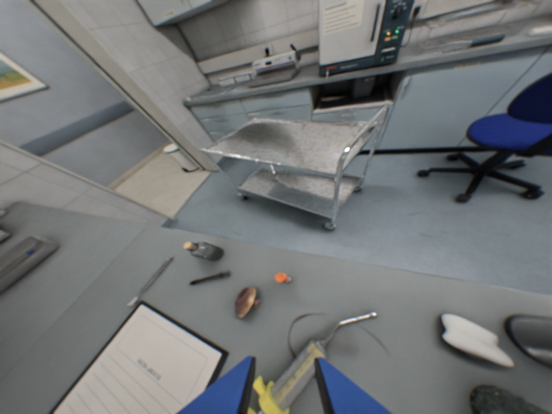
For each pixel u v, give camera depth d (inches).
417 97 45.34
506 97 41.19
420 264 38.59
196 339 10.75
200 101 60.86
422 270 37.72
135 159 106.09
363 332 9.34
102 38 41.44
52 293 15.97
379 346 8.84
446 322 8.51
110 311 13.45
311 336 9.71
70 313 14.12
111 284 15.18
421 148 61.82
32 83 68.33
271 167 63.10
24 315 14.98
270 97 54.41
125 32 45.34
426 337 8.68
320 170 27.01
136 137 105.05
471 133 38.65
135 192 90.15
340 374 3.03
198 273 14.02
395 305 9.82
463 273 35.74
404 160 62.22
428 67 39.29
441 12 42.28
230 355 9.93
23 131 68.11
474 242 39.20
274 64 54.19
